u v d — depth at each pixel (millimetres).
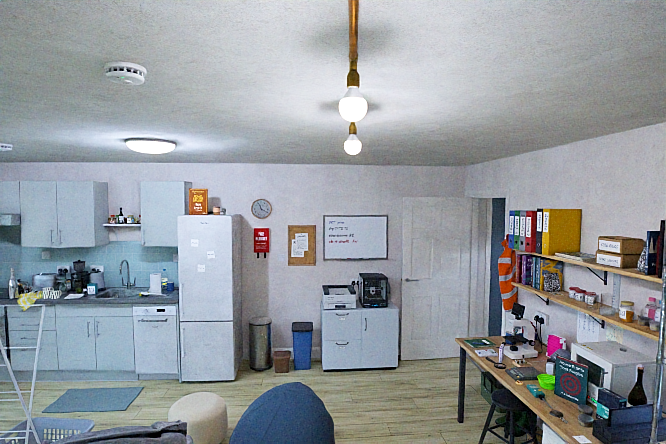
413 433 3080
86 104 1742
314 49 1133
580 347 2215
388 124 2224
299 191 4526
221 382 3959
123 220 4227
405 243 4466
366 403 3561
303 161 4239
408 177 4640
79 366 3828
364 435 3056
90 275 4155
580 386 2103
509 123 2155
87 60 1197
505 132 2430
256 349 4238
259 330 4225
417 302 4526
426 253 4509
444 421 3251
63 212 3980
